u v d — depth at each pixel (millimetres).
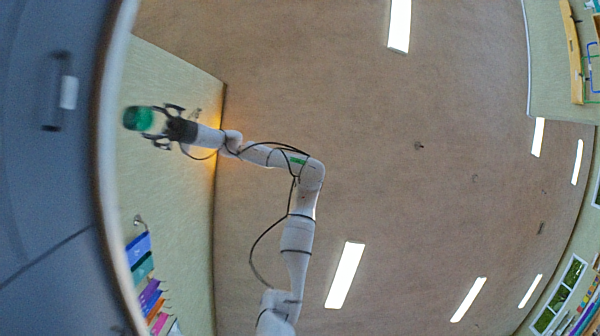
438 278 2976
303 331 3269
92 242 266
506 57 1940
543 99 1185
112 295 310
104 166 263
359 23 2013
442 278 2981
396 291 3020
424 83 2185
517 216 2680
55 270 173
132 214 1040
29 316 100
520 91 2071
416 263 2872
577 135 2115
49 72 126
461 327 3478
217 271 2918
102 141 248
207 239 2543
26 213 128
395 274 2920
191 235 2013
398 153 2433
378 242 2760
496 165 2435
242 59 2158
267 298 498
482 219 2681
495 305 3359
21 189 119
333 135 2392
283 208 2634
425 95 2226
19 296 93
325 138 2403
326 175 2518
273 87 2252
